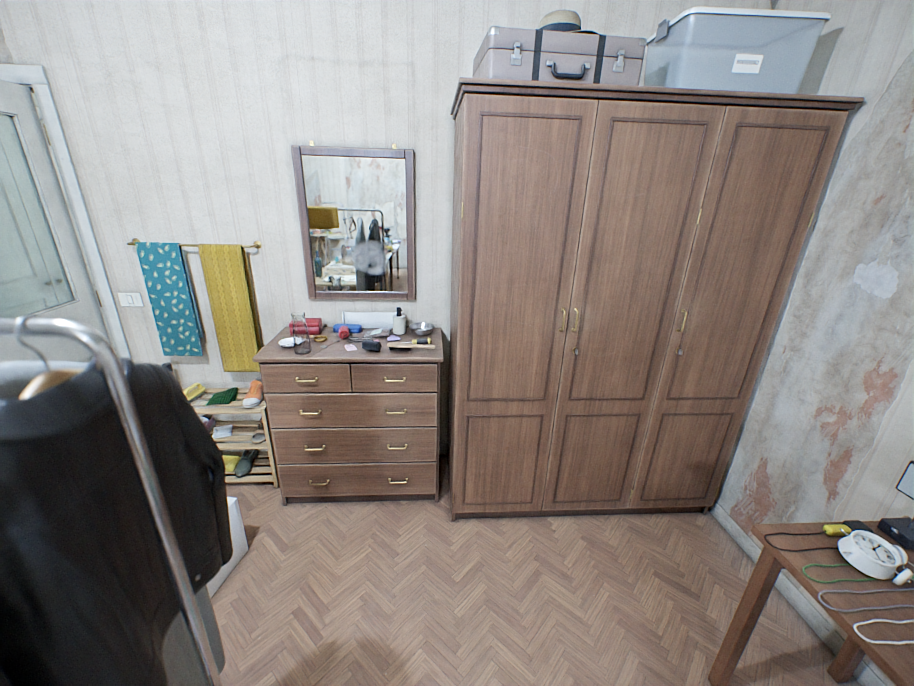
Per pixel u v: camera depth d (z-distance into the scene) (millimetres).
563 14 1548
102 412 600
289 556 1975
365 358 1942
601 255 1680
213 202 2091
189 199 2079
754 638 1668
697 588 1875
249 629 1645
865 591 1060
